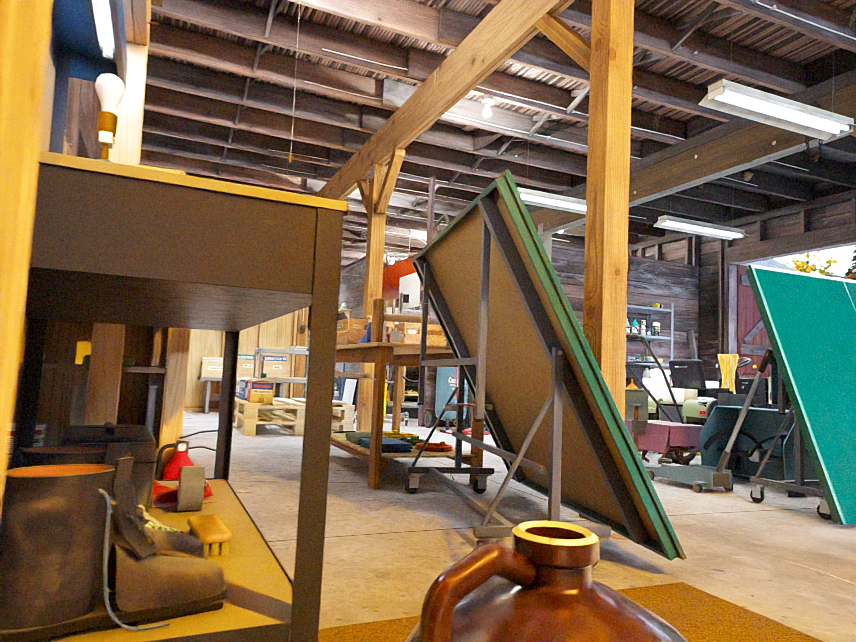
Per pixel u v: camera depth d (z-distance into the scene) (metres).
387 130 5.862
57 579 0.819
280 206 0.922
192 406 8.249
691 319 9.196
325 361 0.932
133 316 1.561
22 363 1.956
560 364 2.083
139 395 2.386
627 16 2.956
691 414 5.846
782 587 1.985
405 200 8.917
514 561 0.530
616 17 2.928
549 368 2.317
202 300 1.098
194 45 4.963
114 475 0.883
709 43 4.680
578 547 0.537
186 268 0.863
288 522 2.485
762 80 4.897
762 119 4.163
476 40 4.256
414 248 12.269
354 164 6.818
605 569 2.060
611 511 2.366
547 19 3.455
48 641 0.814
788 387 3.187
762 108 4.032
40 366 1.823
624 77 2.927
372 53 4.928
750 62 4.852
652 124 6.046
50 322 2.282
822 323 3.472
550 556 0.536
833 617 1.752
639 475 1.989
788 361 3.217
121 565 0.871
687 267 9.240
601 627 0.505
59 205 0.805
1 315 0.400
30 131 0.433
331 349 0.937
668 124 6.131
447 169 7.848
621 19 2.940
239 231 0.895
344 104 6.095
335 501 2.917
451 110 5.832
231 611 0.932
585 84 5.540
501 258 2.287
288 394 8.775
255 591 1.017
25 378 1.807
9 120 0.378
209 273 0.875
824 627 1.673
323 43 4.764
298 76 5.294
